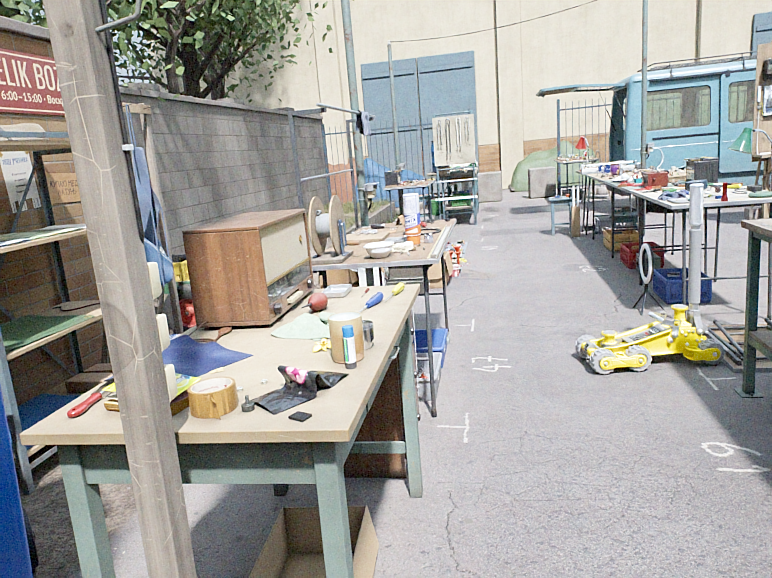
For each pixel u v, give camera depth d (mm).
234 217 2042
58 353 3477
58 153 3313
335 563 1198
